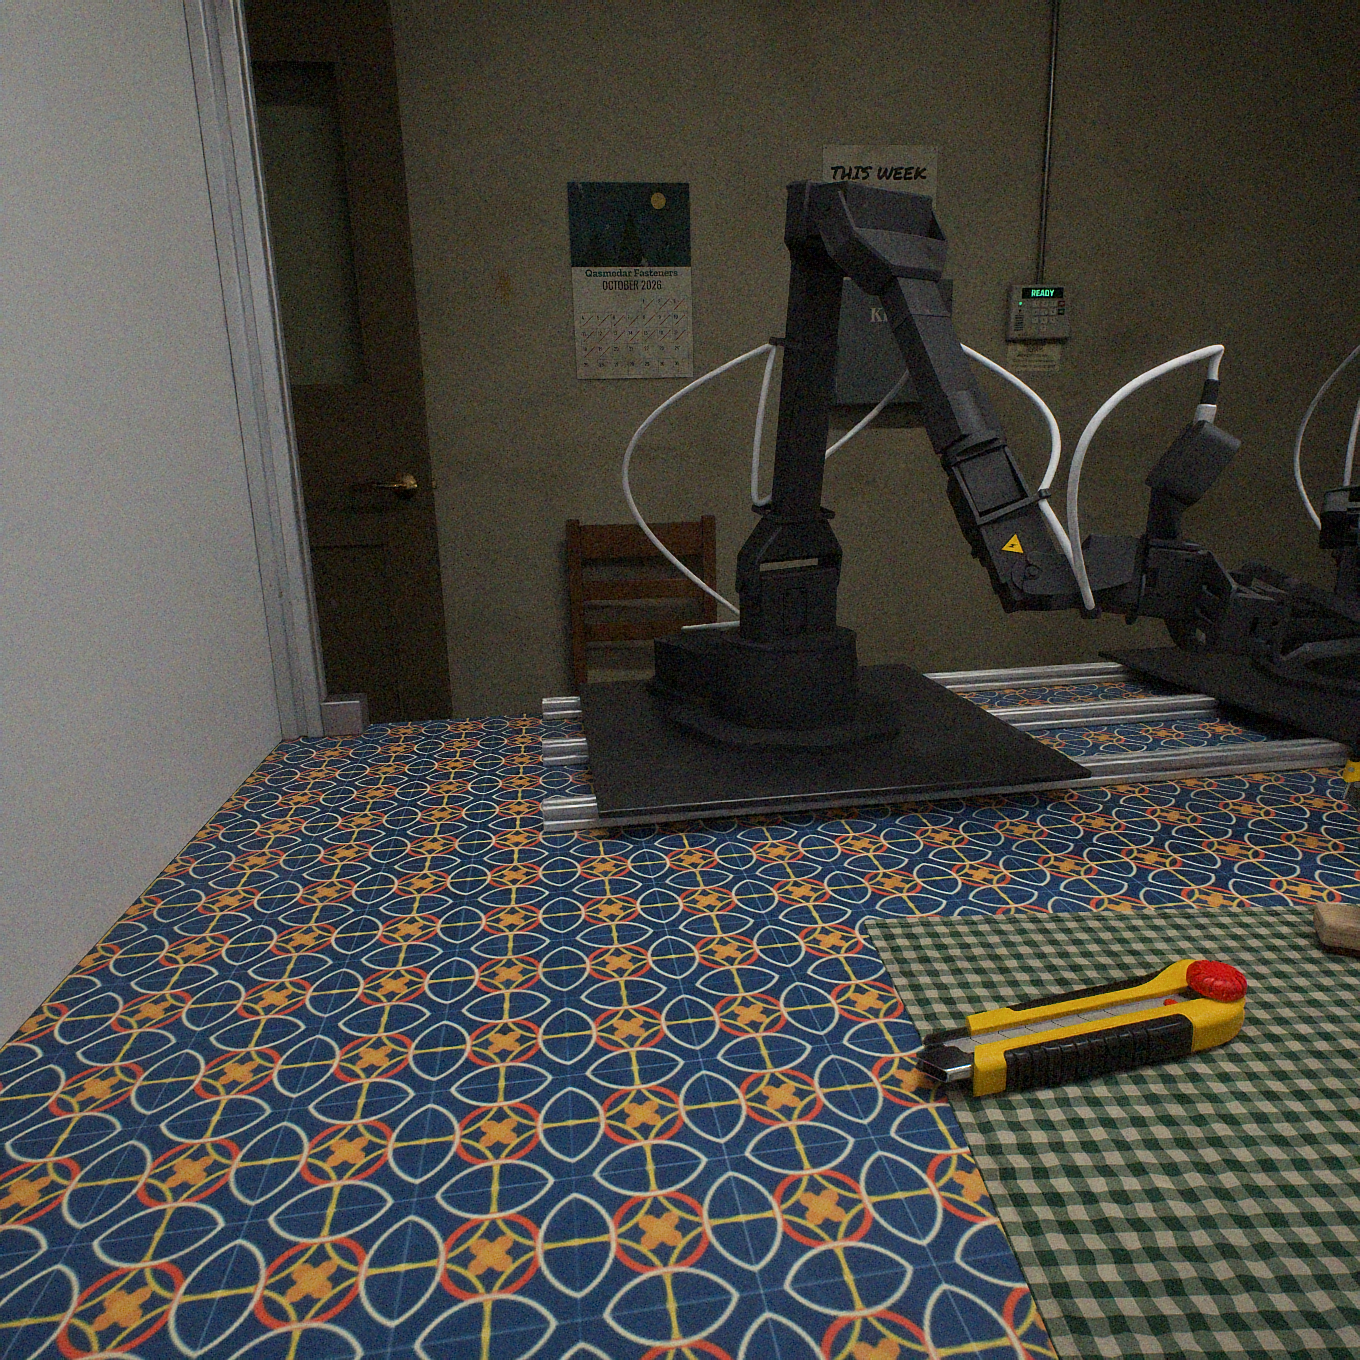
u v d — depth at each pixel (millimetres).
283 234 2182
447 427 2326
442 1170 361
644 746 791
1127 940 511
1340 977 471
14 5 513
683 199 2267
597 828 687
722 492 2448
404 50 2126
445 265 2240
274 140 2136
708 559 2366
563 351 2318
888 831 667
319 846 669
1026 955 499
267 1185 356
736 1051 428
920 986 473
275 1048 439
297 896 592
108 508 587
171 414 697
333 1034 449
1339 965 482
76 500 547
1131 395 2523
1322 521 648
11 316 491
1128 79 2333
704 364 2367
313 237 2192
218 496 787
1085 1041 398
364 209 2078
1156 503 589
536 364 2318
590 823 684
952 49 2267
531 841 667
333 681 2325
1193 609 587
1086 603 588
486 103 2171
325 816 725
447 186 2201
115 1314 303
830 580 835
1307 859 605
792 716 792
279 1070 423
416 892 593
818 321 744
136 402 637
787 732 790
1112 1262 311
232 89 793
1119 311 2466
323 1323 298
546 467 2378
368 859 644
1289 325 2532
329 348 2251
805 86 2246
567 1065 421
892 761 736
